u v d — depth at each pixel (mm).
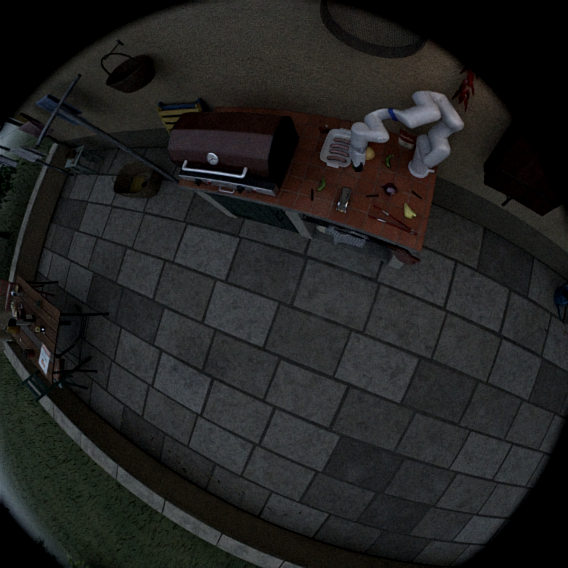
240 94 1498
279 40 889
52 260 3456
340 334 2248
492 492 1705
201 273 2625
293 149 1493
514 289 1762
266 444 2419
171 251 2733
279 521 2364
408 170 1348
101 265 3056
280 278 2401
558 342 1558
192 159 1461
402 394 2083
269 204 1618
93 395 3102
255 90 1413
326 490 2242
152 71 1183
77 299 3204
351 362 2217
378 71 898
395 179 1375
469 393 1893
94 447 2498
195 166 1535
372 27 621
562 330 1540
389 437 2100
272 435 2403
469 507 1775
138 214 2891
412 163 1282
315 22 702
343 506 2185
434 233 2009
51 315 2345
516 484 1605
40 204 3226
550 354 1594
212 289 2588
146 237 2840
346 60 907
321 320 2296
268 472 2409
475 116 830
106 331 3008
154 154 2867
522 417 1677
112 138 1674
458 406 1920
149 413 2809
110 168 3108
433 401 1997
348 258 2233
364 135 922
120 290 2941
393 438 2089
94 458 2511
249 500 2459
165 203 2778
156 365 2774
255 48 989
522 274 1727
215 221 2591
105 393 3024
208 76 1333
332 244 2272
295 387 2351
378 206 1409
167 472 2662
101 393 3049
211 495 2562
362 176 1433
